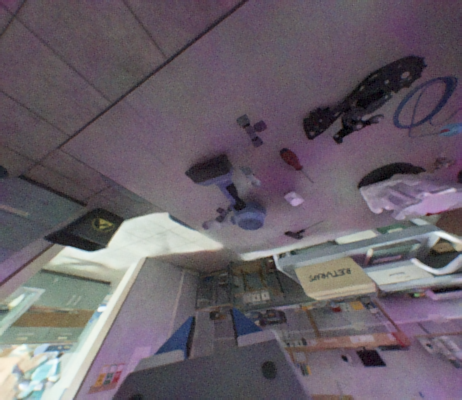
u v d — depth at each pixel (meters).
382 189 0.327
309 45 0.198
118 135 0.265
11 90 0.717
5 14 0.560
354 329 1.596
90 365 1.148
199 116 0.251
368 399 1.259
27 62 0.653
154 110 0.241
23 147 0.912
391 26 0.190
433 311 1.457
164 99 0.231
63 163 1.003
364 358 1.355
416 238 0.559
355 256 0.652
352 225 0.532
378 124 0.279
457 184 0.256
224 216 0.395
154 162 0.308
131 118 0.247
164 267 2.176
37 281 2.002
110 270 2.333
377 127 0.282
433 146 0.319
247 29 0.184
